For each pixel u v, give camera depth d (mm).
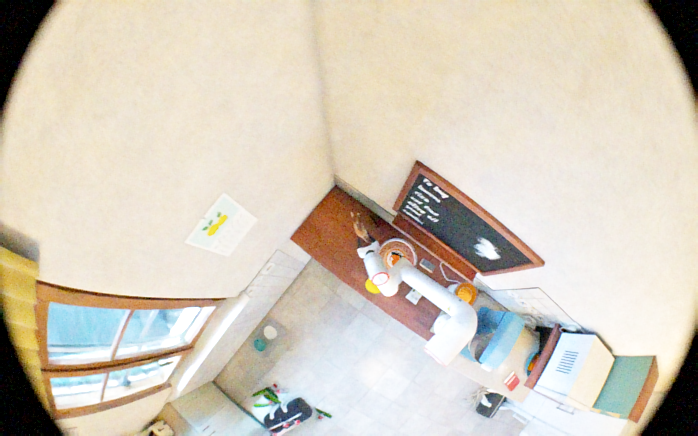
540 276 691
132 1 105
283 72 533
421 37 360
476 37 285
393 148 767
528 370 1032
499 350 854
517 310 1080
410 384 1803
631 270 273
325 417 1677
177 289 652
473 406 1655
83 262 247
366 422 1658
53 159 119
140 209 380
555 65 214
